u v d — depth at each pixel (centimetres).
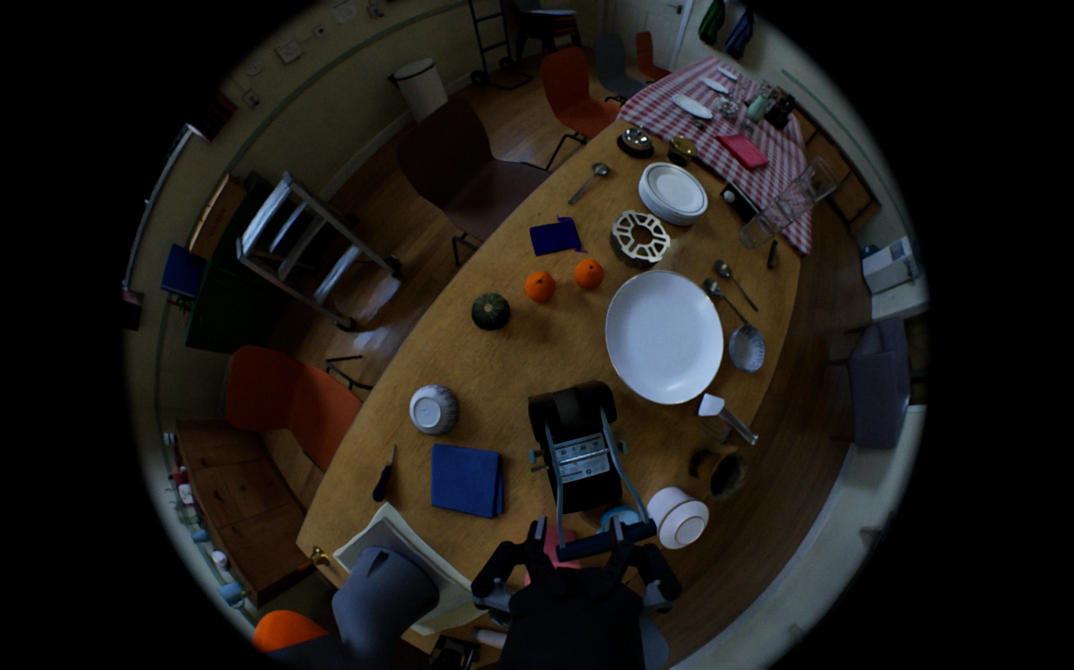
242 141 52.1
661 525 35.2
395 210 141.9
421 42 92.5
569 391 45.5
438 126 63.5
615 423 47.2
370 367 128.1
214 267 67.7
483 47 131.2
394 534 44.9
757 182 52.2
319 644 10.5
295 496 119.0
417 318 129.6
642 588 98.6
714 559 96.3
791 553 83.5
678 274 47.5
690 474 43.7
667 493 41.7
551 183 55.5
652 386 46.3
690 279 50.0
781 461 101.4
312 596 77.2
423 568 43.3
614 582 10.9
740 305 48.2
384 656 17.1
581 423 44.5
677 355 47.3
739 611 79.7
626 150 54.8
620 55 83.4
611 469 42.9
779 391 108.4
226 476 72.3
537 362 49.9
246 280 95.9
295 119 76.5
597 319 50.2
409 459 48.9
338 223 90.1
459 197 88.8
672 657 77.4
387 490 48.2
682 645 80.2
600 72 89.2
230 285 82.9
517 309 51.6
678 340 47.7
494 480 46.3
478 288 52.9
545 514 45.5
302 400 83.4
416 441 49.4
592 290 51.1
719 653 55.0
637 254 51.5
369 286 135.1
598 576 12.4
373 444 49.9
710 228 51.3
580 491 42.7
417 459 48.8
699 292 47.0
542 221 54.1
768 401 108.6
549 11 91.2
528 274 52.5
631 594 10.2
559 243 52.8
